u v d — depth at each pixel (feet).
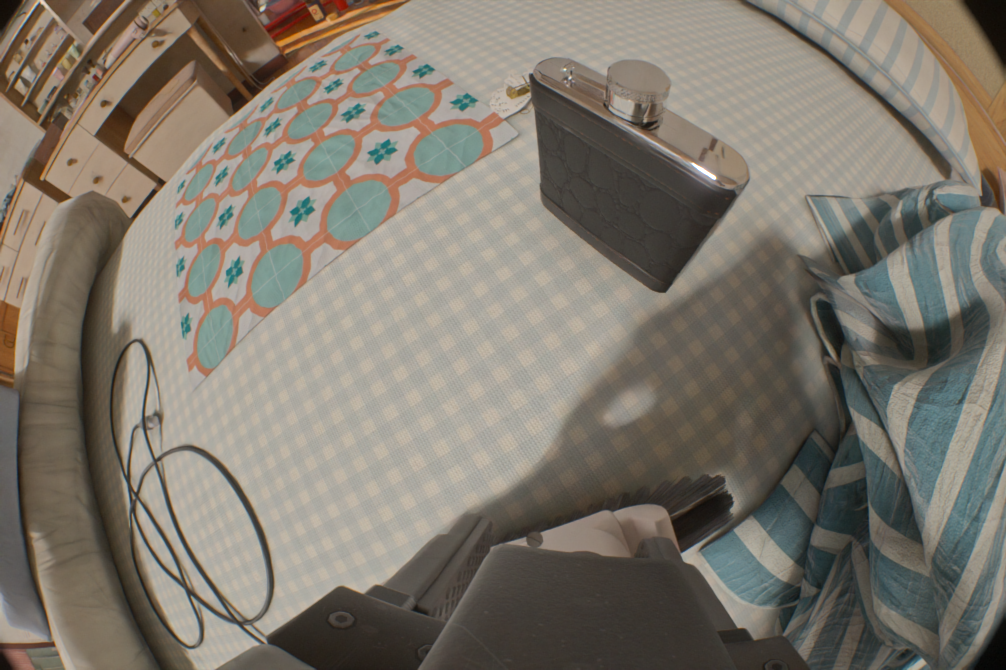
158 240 0.955
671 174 0.329
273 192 0.829
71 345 0.773
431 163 0.752
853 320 0.327
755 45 0.736
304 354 0.686
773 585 0.391
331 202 0.777
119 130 2.658
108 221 1.123
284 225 0.788
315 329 0.697
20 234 1.673
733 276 0.579
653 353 0.575
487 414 0.590
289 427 0.649
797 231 0.561
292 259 0.753
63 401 0.656
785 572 0.390
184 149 3.169
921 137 0.529
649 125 0.319
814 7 0.499
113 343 0.893
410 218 0.724
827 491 0.376
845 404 0.455
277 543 0.593
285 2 4.477
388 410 0.627
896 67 0.366
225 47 3.008
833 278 0.360
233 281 0.776
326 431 0.636
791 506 0.420
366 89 0.893
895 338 0.296
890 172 0.547
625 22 0.825
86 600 0.359
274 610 0.553
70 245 0.805
